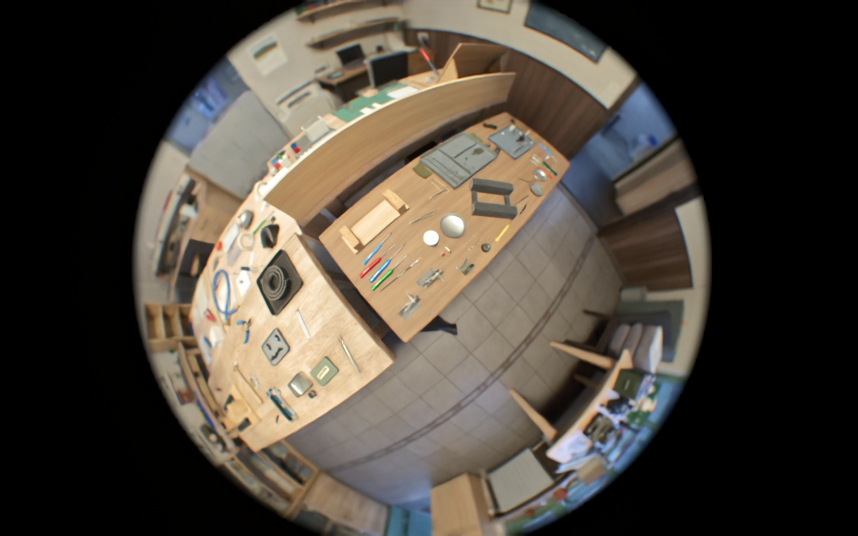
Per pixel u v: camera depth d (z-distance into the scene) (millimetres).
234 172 905
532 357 1133
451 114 501
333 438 991
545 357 1127
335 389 352
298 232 480
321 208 471
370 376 361
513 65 674
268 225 447
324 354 369
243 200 1293
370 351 373
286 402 335
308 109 953
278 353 358
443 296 493
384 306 489
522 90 856
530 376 1103
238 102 434
